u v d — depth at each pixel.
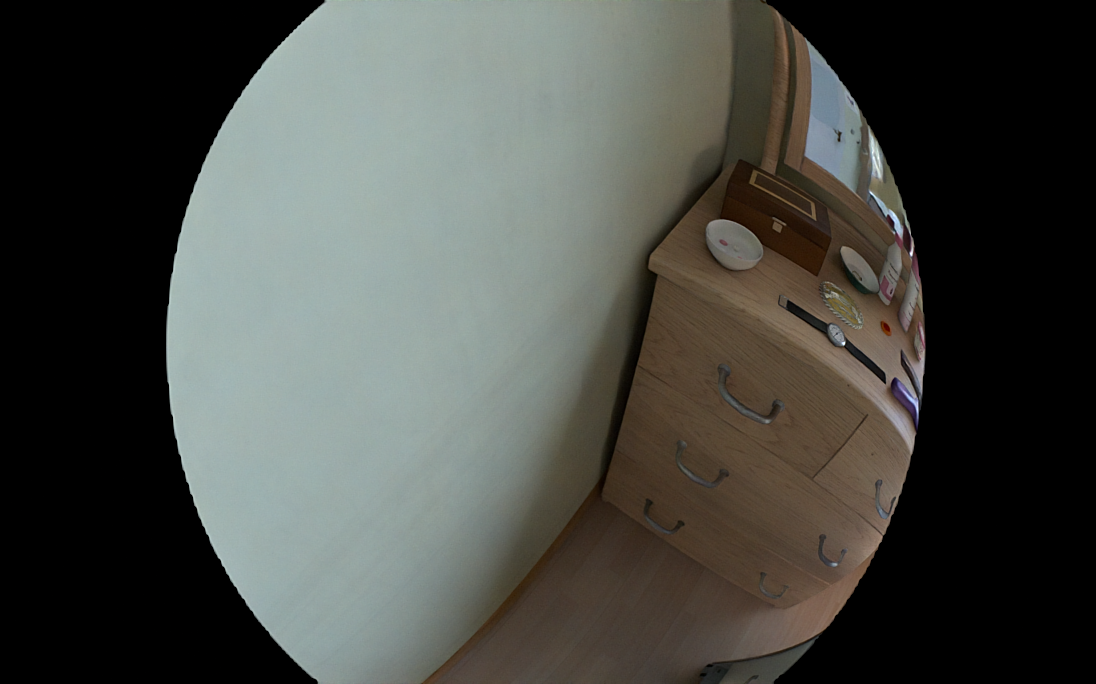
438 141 0.167
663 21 0.265
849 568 0.432
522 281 0.288
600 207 0.337
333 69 0.100
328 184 0.130
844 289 0.426
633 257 0.467
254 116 0.078
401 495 0.274
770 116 0.482
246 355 0.124
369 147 0.138
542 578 0.918
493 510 0.457
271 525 0.161
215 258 0.092
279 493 0.164
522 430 0.416
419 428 0.260
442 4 0.119
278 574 0.172
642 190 0.399
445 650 0.635
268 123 0.088
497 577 0.645
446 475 0.320
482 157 0.197
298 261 0.133
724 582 0.863
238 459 0.131
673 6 0.262
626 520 1.017
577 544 0.979
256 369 0.131
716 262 0.445
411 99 0.141
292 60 0.077
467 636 0.723
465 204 0.204
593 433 0.706
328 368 0.172
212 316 0.099
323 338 0.162
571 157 0.265
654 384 0.598
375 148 0.141
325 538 0.211
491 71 0.168
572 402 0.516
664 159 0.414
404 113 0.143
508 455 0.415
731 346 0.451
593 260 0.374
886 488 0.311
